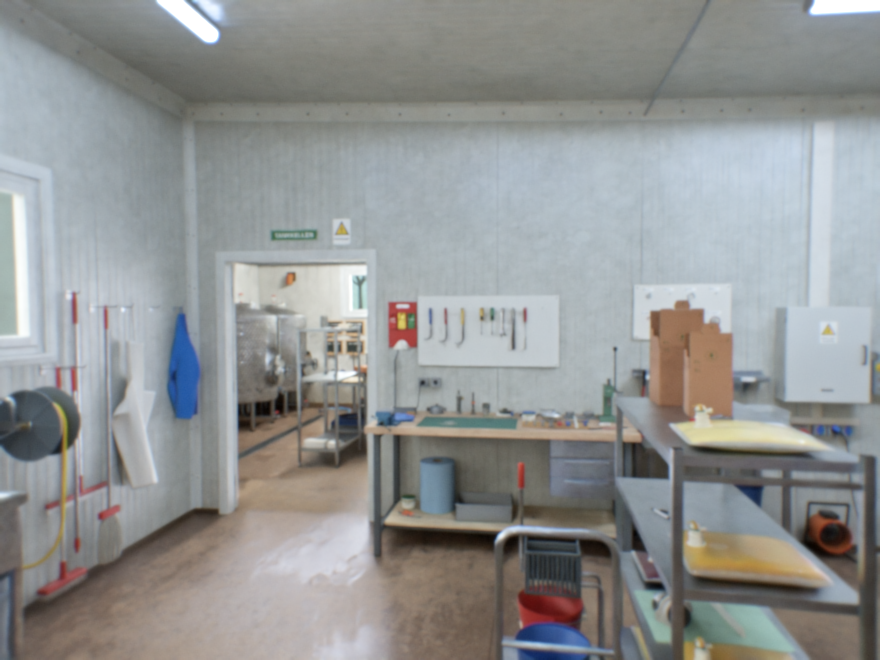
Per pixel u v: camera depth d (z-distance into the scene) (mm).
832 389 4116
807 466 1665
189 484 5030
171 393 4733
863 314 4071
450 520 4294
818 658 2998
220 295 4994
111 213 4117
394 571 3933
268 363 8634
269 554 4224
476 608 3448
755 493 3991
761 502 4050
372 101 4609
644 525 2228
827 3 2828
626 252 4477
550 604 2726
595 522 4254
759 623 2229
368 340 4811
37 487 3528
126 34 3671
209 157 4973
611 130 4463
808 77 3857
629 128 4443
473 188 4638
